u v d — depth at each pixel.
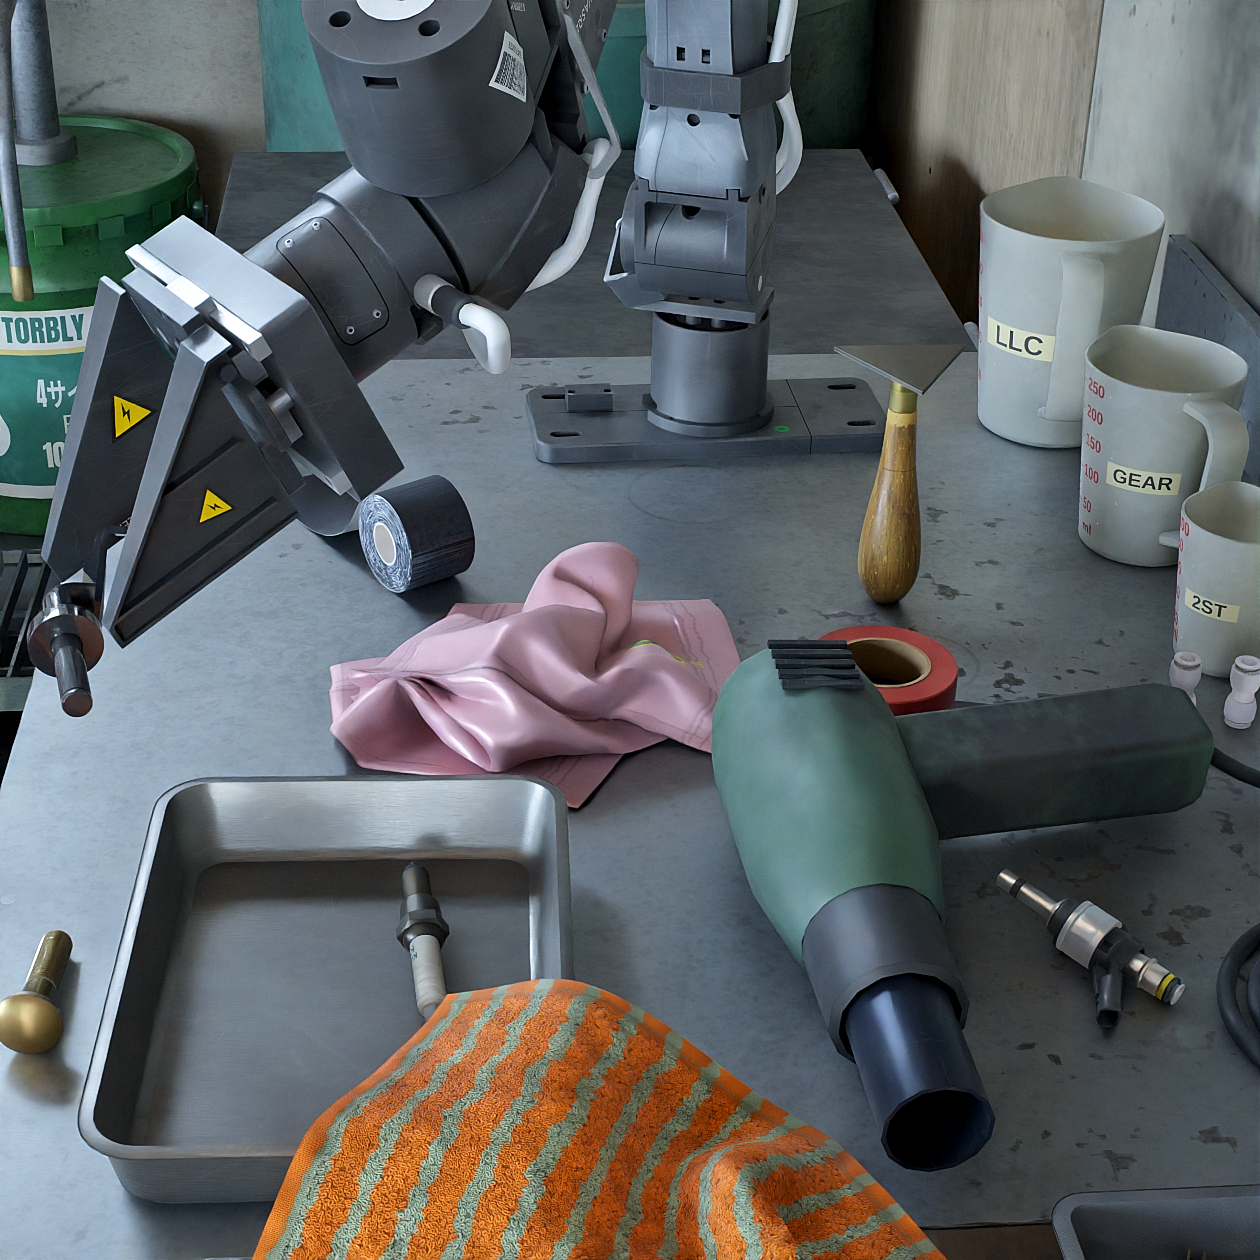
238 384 0.677
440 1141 0.630
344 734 0.856
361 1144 0.629
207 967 0.749
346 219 0.697
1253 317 1.115
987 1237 0.647
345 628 0.958
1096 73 1.400
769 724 0.776
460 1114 0.638
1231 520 0.951
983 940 0.772
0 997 0.735
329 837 0.806
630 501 1.074
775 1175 0.643
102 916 0.775
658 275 1.068
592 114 1.775
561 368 1.218
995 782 0.787
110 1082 0.664
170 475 0.681
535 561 1.016
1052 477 1.107
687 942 0.768
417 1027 0.724
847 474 1.105
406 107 0.648
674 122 1.022
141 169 2.155
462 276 0.717
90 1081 0.655
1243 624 0.919
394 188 0.682
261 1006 0.732
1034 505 1.079
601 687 0.862
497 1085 0.649
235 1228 0.645
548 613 0.880
